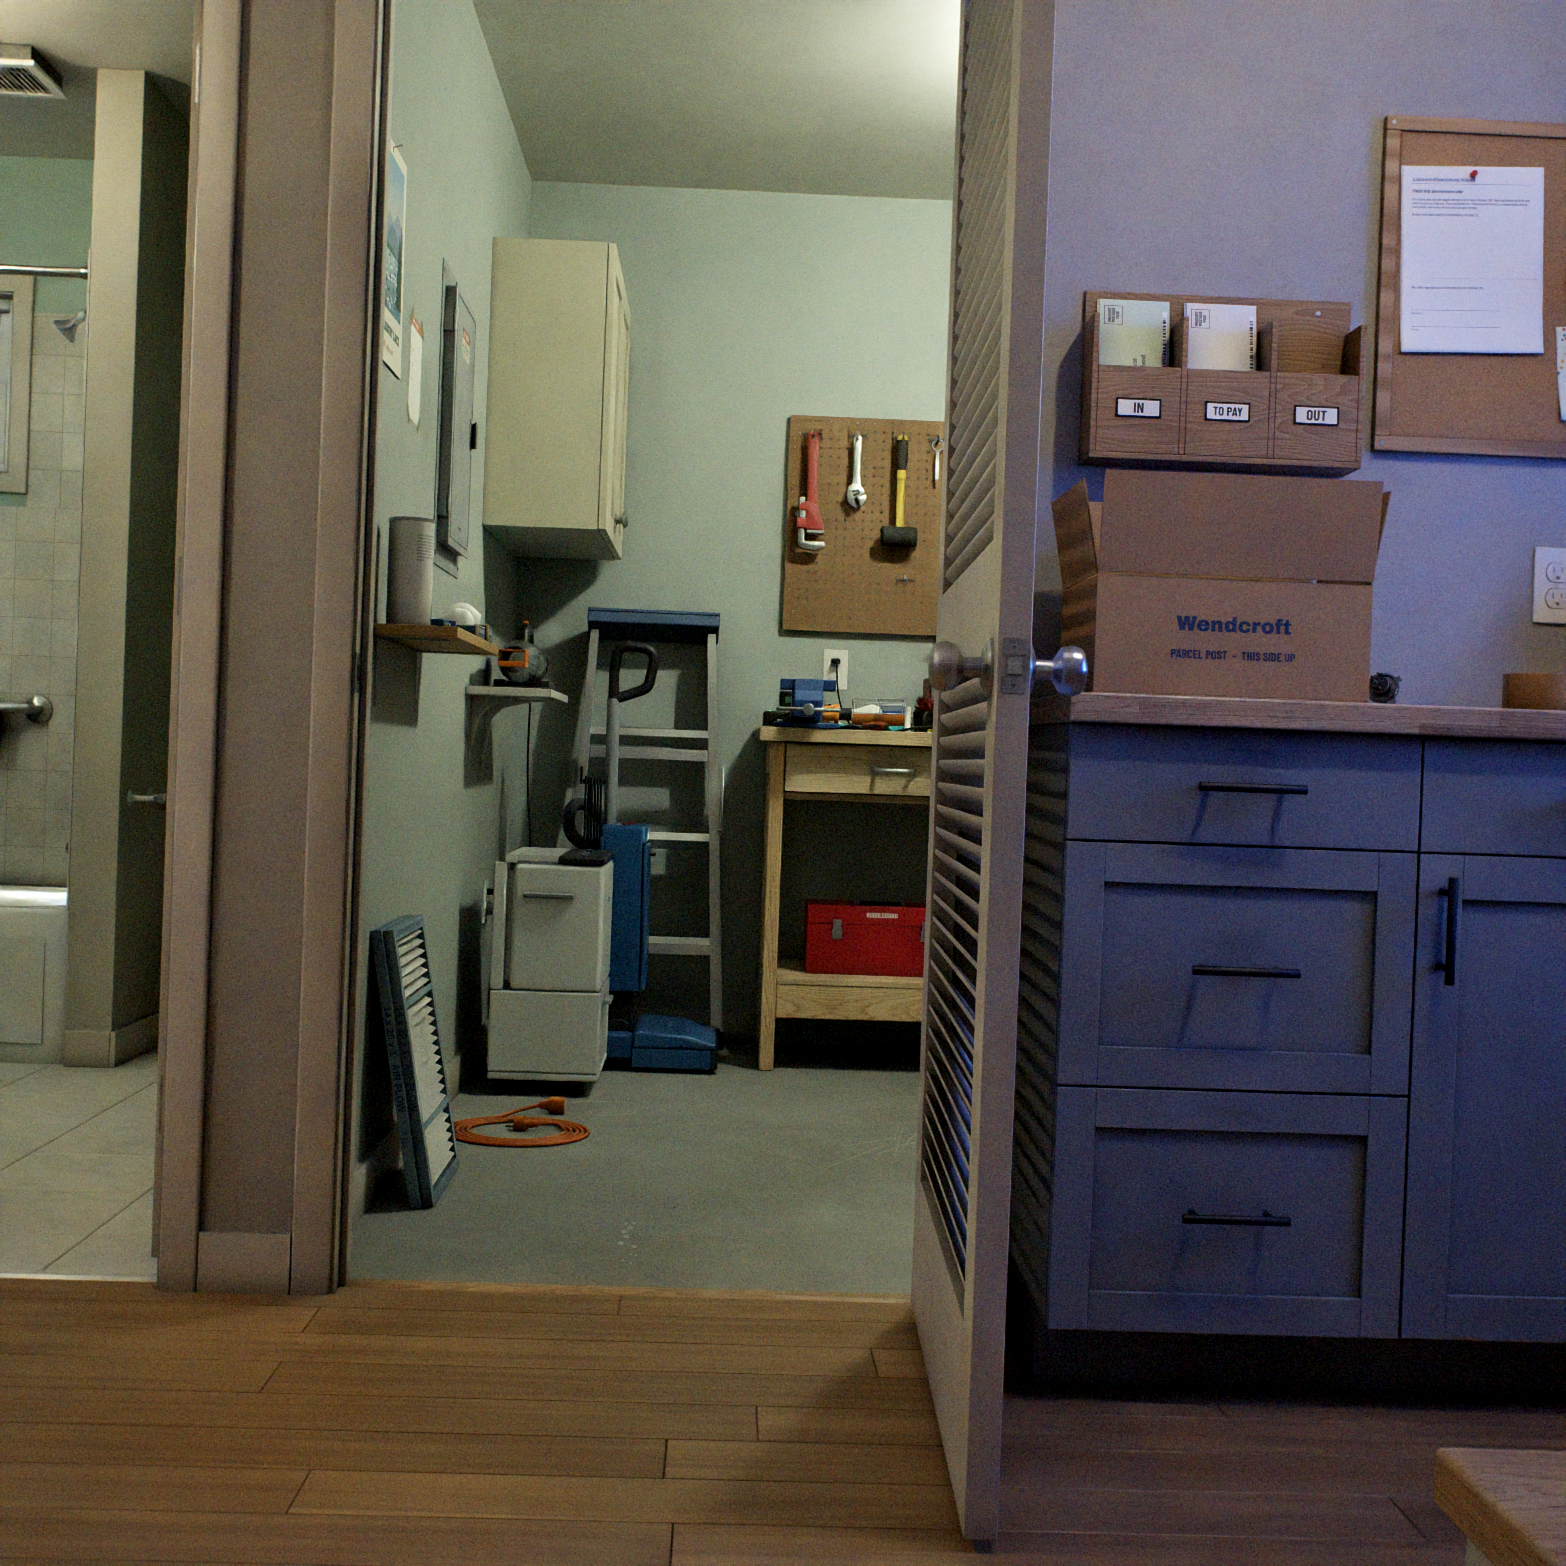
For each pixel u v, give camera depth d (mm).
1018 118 2017
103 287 4784
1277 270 2933
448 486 4022
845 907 5266
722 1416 2423
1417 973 2509
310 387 2887
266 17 2880
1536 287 2935
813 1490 2188
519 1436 2325
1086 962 2495
